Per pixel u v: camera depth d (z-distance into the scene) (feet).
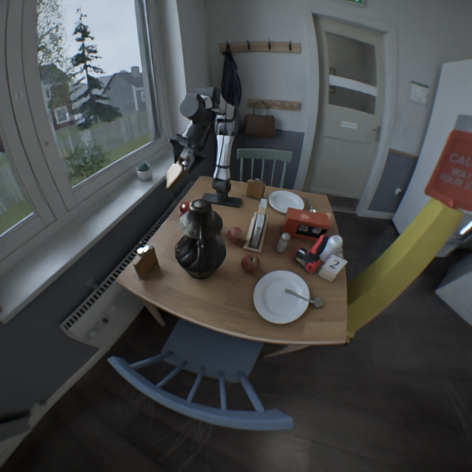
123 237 2.457
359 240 3.121
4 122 1.245
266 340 0.835
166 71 3.636
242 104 5.030
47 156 1.781
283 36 3.429
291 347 1.011
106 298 1.804
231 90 4.585
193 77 3.882
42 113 1.633
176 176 1.849
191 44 3.568
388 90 2.003
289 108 4.282
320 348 1.163
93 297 1.741
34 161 1.627
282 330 0.865
